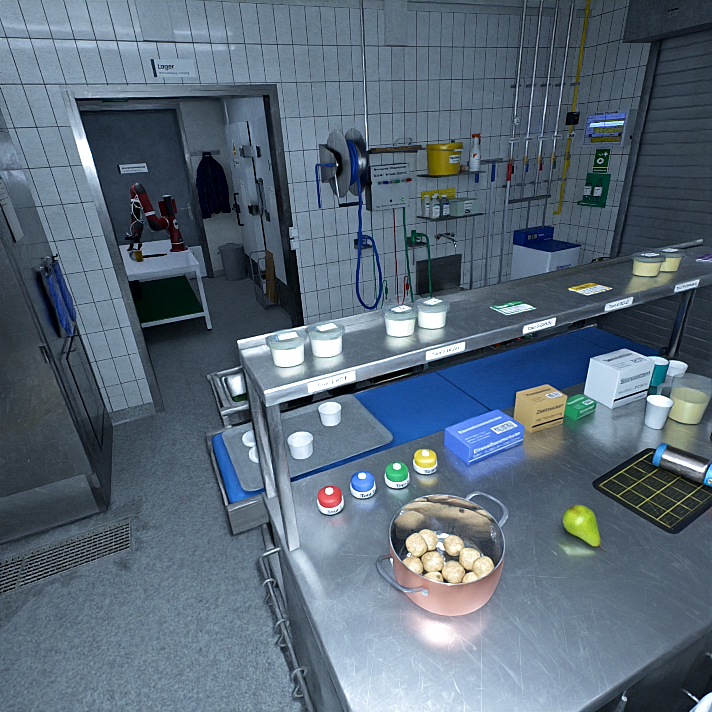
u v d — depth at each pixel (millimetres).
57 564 2271
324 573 1061
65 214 2781
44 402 2194
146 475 2831
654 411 1457
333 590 1020
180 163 6354
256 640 1849
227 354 4411
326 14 2972
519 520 1170
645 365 1578
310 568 1076
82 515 2485
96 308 3043
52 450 2293
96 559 2270
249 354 1086
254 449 1552
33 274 2227
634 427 1497
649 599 961
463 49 3442
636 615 931
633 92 3629
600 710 852
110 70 2619
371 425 1659
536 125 3966
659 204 3592
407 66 3313
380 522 1191
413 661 874
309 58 3025
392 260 3859
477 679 840
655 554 1058
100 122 5818
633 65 3585
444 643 901
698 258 1583
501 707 798
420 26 3249
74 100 2597
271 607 1975
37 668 1808
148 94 2728
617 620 924
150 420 3408
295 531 1105
